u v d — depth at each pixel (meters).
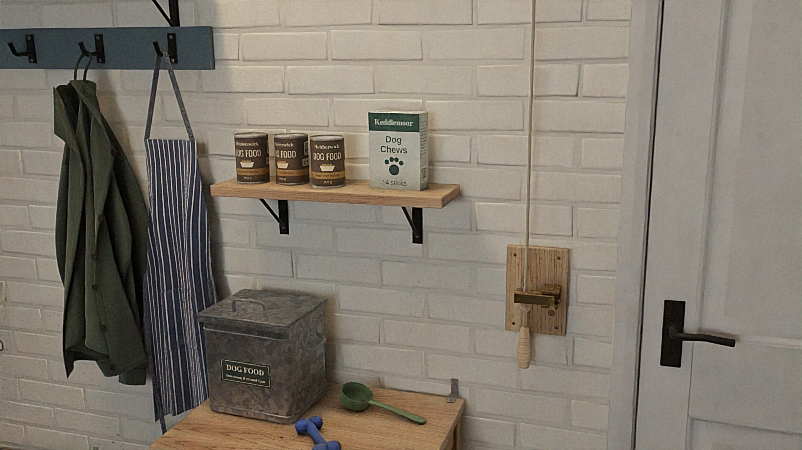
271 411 1.677
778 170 1.500
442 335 1.794
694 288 1.595
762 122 1.489
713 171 1.541
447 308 1.772
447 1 1.615
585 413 1.727
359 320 1.850
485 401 1.799
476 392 1.800
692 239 1.574
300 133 1.741
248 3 1.753
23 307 2.167
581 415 1.731
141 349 1.942
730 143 1.518
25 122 2.019
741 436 1.643
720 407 1.634
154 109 1.892
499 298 1.731
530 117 1.557
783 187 1.504
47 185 2.044
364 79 1.709
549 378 1.736
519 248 1.667
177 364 1.968
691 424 1.668
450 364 1.804
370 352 1.860
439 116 1.675
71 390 2.179
